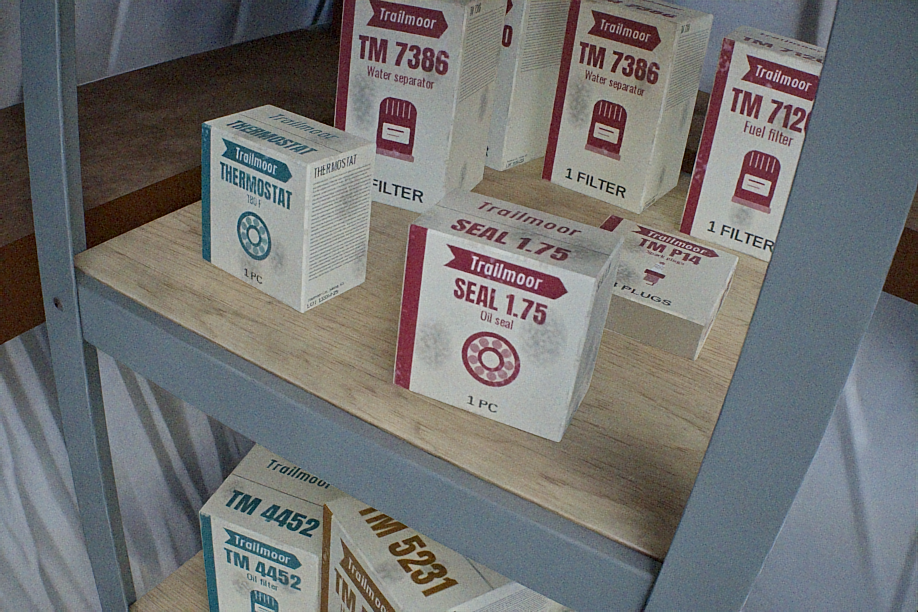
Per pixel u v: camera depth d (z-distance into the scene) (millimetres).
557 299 382
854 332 257
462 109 594
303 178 451
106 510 585
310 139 479
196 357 453
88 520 609
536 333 395
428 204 618
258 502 643
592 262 385
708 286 521
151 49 813
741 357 283
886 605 1051
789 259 261
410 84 582
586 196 691
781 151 587
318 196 462
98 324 497
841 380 266
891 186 234
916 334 907
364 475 416
